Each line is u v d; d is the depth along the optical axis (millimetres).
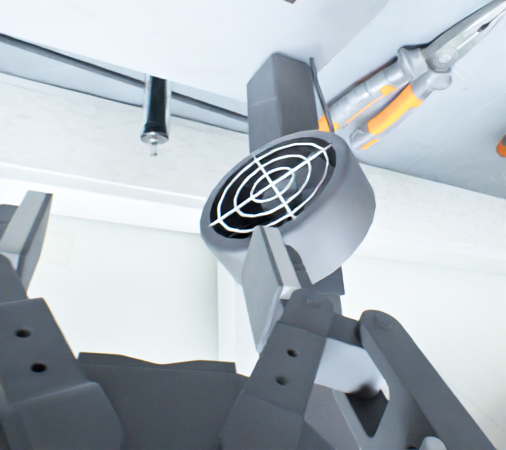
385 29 436
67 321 415
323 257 210
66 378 91
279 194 223
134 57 307
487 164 658
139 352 434
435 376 131
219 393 106
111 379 102
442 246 628
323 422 221
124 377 103
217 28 295
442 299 659
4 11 269
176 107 493
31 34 284
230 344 445
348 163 219
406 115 500
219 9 284
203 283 493
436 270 678
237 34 301
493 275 738
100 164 434
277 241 173
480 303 695
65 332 411
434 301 650
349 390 144
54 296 419
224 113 436
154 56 308
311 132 251
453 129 580
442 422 117
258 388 102
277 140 260
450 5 421
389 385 129
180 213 468
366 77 486
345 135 566
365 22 304
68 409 83
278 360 111
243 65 324
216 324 482
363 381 143
